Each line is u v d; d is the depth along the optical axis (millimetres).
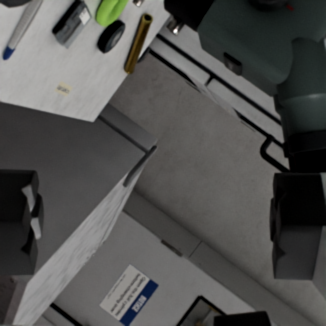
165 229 2617
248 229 2915
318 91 582
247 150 2911
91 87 1340
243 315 126
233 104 1518
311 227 152
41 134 1585
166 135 2950
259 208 2908
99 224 1736
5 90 978
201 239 2939
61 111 1272
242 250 2919
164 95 2949
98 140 1619
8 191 160
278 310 2631
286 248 157
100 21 1095
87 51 1179
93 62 1248
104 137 1628
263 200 2906
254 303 2449
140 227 2412
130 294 2419
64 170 1555
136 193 2931
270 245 2905
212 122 2926
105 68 1338
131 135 1652
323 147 581
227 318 126
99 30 1162
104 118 1657
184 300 2397
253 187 2910
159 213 2855
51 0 915
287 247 157
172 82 2944
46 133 1590
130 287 2418
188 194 2943
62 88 1189
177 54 1531
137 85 2962
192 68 1528
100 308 2433
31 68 1009
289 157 677
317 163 583
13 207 157
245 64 605
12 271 166
